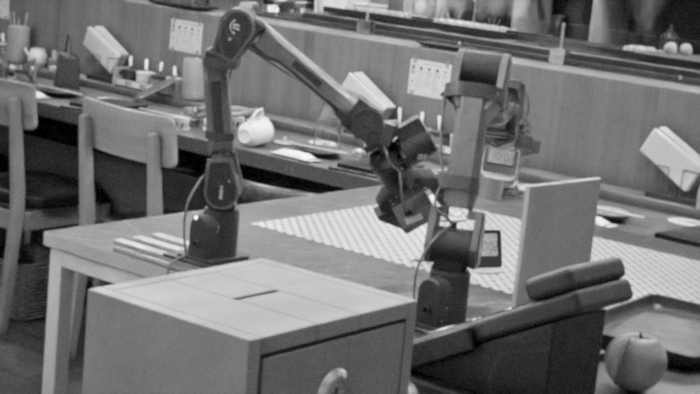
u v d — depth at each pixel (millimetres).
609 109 4204
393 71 4661
